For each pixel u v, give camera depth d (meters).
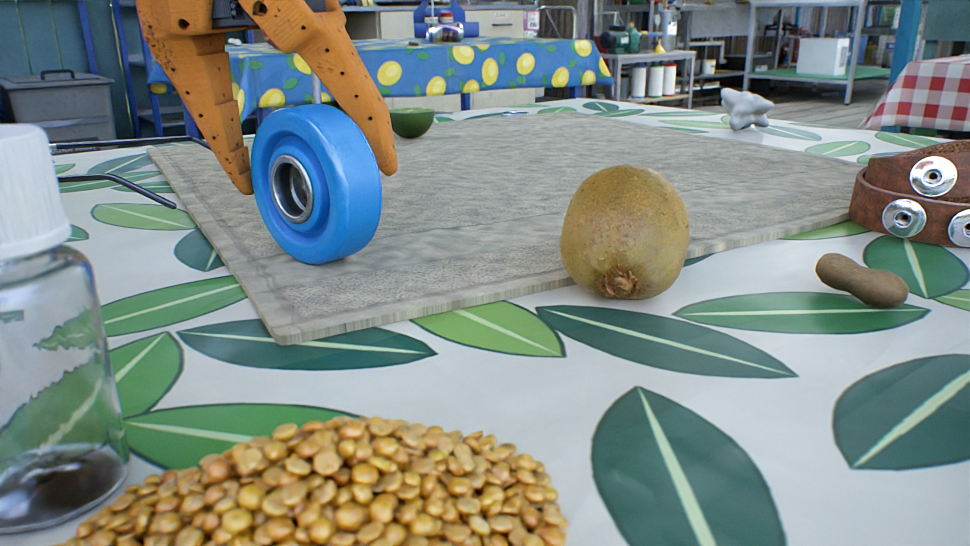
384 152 0.303
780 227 0.359
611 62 6.024
